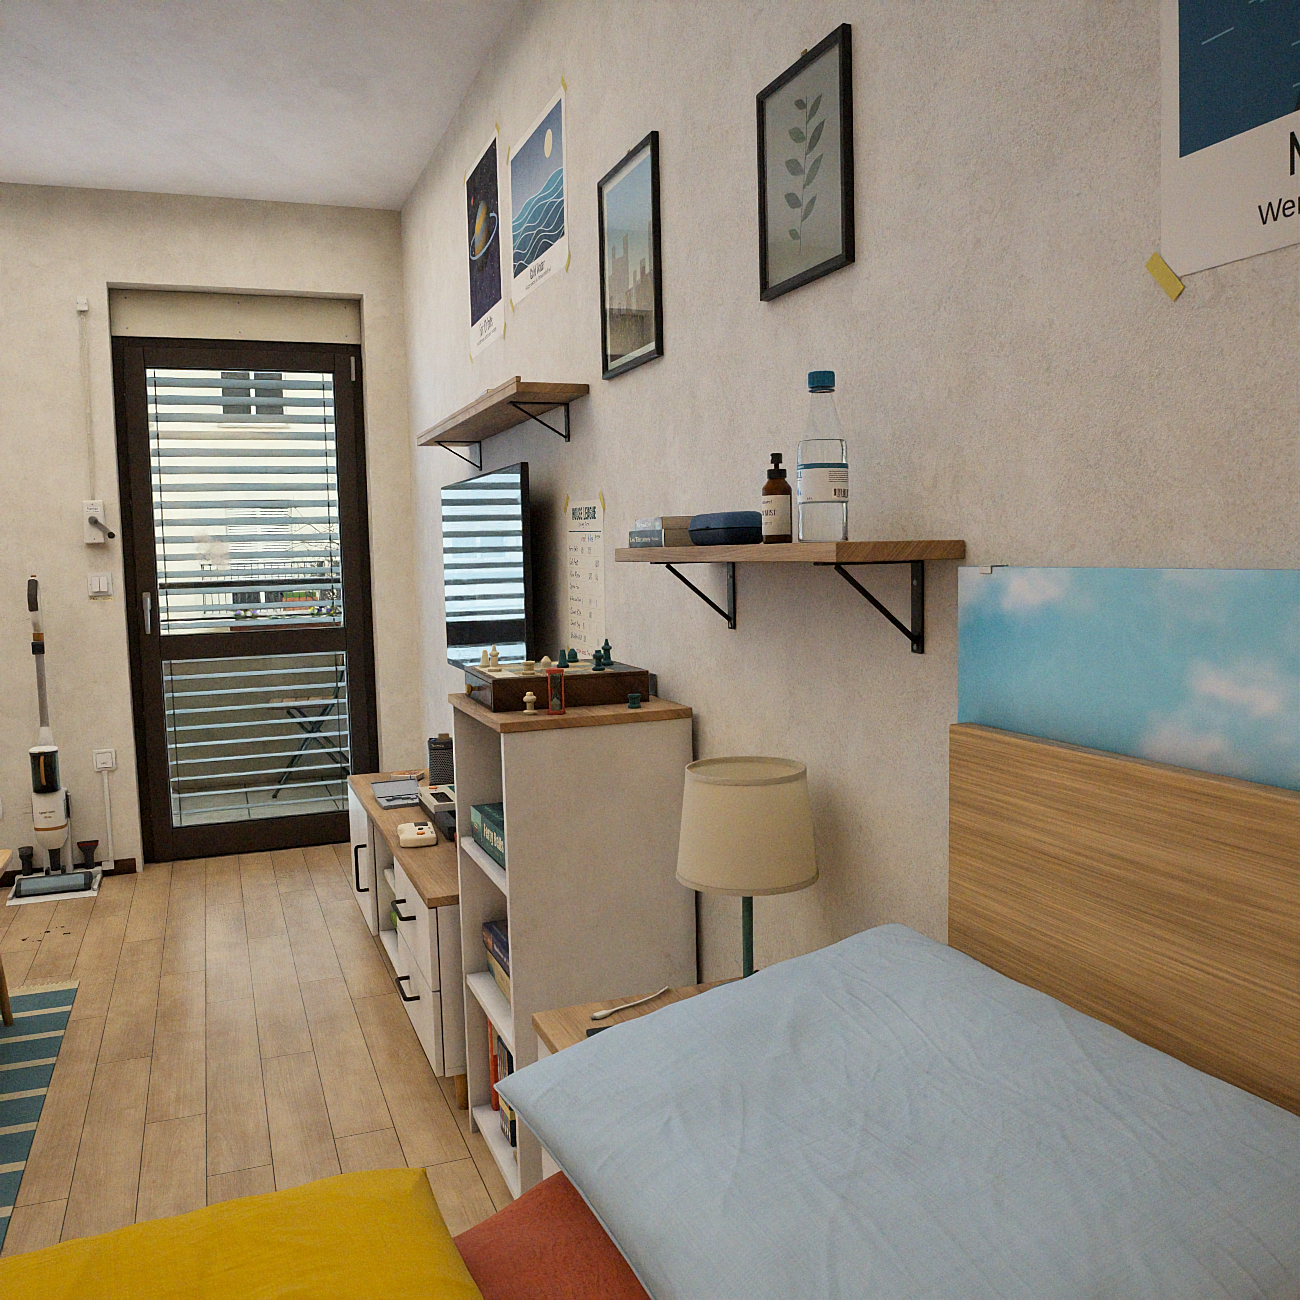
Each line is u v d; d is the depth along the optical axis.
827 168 1.460
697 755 1.981
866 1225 0.707
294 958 3.326
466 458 3.567
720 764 1.610
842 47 1.394
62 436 4.072
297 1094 2.471
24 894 3.937
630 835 1.931
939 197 1.254
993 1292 0.637
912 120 1.291
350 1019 2.876
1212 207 0.913
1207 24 0.903
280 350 4.441
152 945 3.456
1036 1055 0.850
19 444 4.021
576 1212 0.972
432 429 3.222
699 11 1.802
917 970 1.035
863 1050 0.917
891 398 1.366
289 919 3.691
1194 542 0.955
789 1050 0.938
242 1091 2.488
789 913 1.689
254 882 4.124
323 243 4.355
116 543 4.168
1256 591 0.876
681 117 1.892
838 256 1.436
